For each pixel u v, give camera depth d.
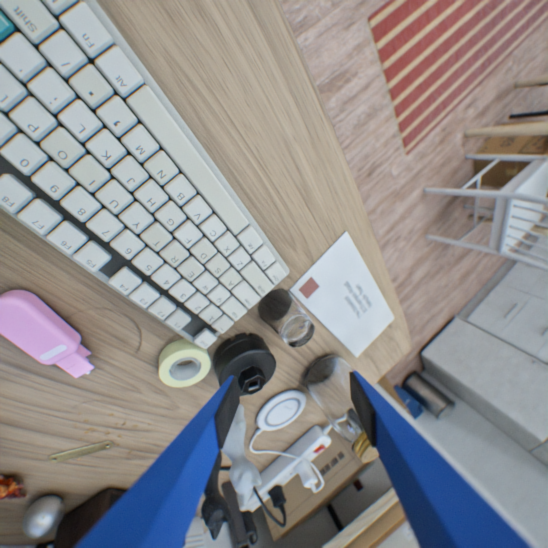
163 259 0.187
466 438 2.124
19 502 0.249
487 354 1.980
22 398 0.202
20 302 0.156
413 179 1.295
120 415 0.257
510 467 1.824
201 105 0.168
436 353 2.234
